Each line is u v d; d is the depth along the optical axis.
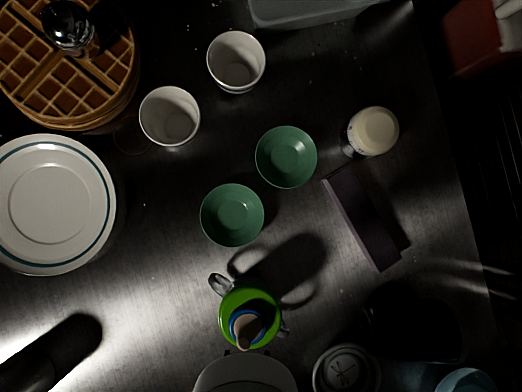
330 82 0.403
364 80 0.407
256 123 0.392
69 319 0.366
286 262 0.392
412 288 0.408
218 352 0.382
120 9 0.342
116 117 0.376
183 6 0.386
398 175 0.409
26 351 0.354
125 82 0.341
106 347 0.369
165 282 0.378
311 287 0.395
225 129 0.388
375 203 0.405
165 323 0.377
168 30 0.384
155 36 0.382
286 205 0.394
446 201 0.415
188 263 0.381
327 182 0.381
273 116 0.394
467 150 0.786
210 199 0.369
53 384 0.362
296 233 0.394
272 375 0.186
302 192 0.396
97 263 0.370
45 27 0.287
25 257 0.352
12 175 0.356
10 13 0.330
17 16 0.334
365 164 0.405
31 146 0.354
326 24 0.404
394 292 0.405
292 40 0.399
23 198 0.360
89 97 0.338
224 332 0.308
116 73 0.342
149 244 0.377
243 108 0.391
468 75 0.479
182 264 0.380
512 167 0.797
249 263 0.388
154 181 0.379
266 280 0.390
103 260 0.371
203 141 0.385
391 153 0.409
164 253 0.378
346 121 0.386
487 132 0.790
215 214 0.379
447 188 0.416
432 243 0.412
